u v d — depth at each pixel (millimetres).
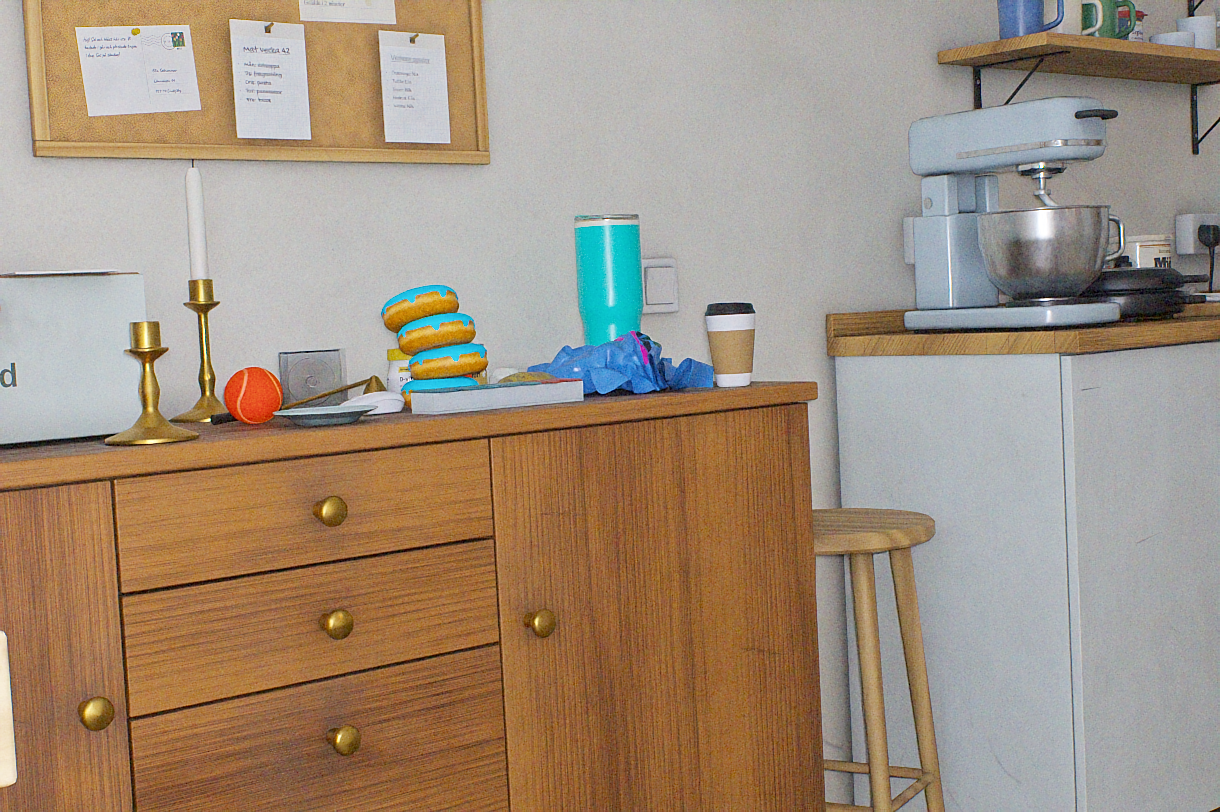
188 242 2106
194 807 1652
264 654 1699
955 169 2748
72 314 1735
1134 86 3441
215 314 2131
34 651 1548
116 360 1766
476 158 2366
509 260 2427
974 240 2794
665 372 2121
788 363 2799
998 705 2643
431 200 2339
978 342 2612
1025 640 2593
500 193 2415
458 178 2368
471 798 1866
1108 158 3385
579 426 1983
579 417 1947
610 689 1994
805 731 2210
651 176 2600
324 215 2230
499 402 1961
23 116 1970
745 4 2725
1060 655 2546
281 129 2157
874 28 2927
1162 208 3512
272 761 1706
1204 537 2737
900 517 2548
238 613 1680
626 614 2008
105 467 1580
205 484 1656
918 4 3002
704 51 2668
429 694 1828
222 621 1669
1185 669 2705
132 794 1619
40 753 1552
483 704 1875
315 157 2201
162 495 1627
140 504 1612
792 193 2801
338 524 1718
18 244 1968
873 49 2926
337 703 1754
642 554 2024
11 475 1523
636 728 2021
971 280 2791
